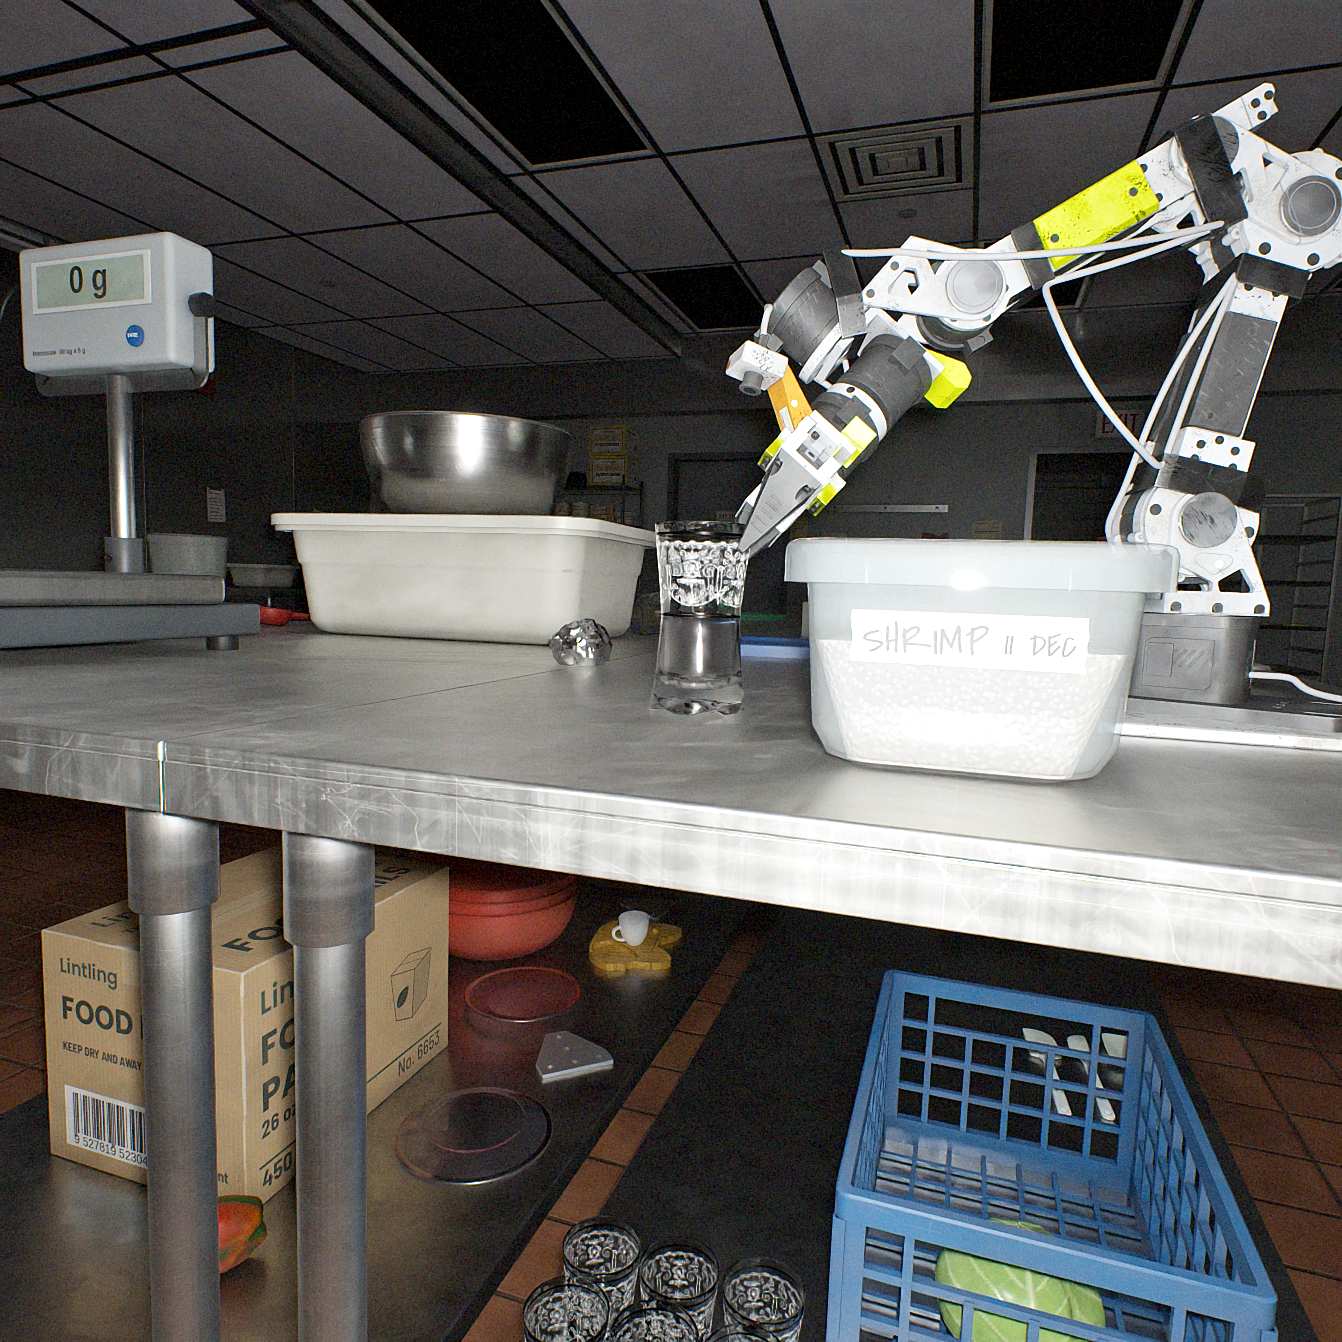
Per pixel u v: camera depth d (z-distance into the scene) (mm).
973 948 1876
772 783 423
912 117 3227
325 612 1346
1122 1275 681
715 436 7482
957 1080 1364
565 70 3022
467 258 4416
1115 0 2577
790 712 670
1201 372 654
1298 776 484
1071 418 6582
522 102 3233
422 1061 1348
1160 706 658
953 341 697
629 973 1701
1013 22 2691
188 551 5522
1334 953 307
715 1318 905
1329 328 4955
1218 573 656
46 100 3041
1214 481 649
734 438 7430
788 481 605
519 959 1747
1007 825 360
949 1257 844
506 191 3849
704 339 6126
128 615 893
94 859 3008
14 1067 1750
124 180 3654
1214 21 2641
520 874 1964
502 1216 1040
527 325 5541
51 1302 898
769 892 372
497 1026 1482
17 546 4533
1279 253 636
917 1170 1148
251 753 458
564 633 974
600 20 2732
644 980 1673
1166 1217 940
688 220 4203
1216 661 652
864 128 3312
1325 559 6141
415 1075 1329
